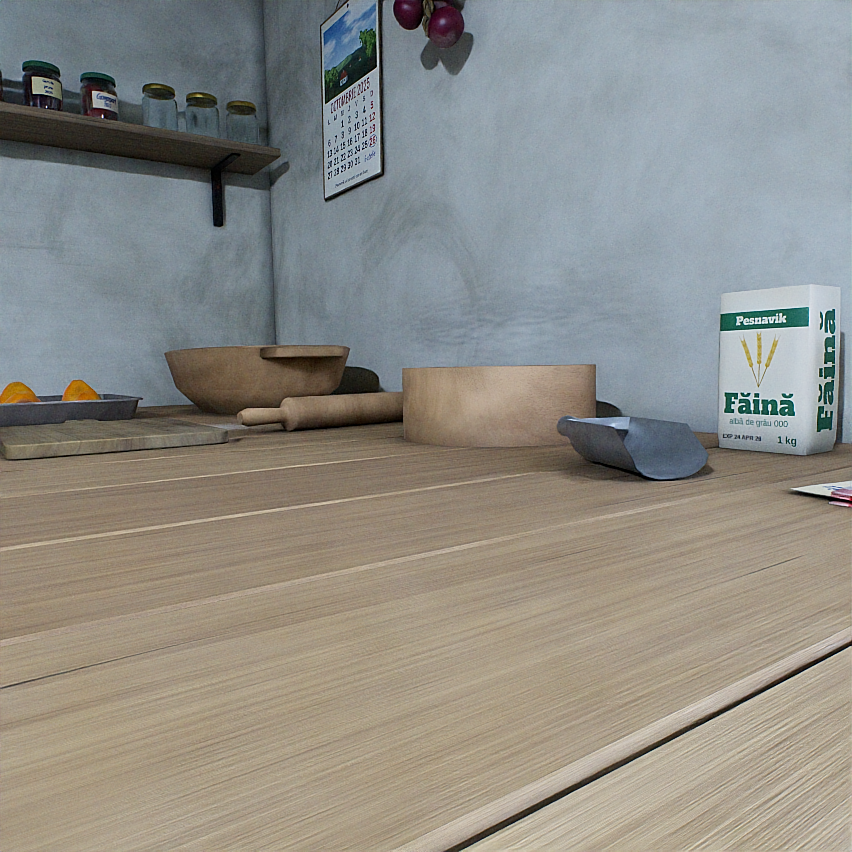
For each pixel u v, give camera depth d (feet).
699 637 0.796
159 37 6.384
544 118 3.832
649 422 2.130
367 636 0.820
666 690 0.670
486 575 1.047
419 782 0.530
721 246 3.015
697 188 3.091
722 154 2.981
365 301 5.603
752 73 2.847
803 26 2.668
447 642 0.797
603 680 0.694
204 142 5.976
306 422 3.514
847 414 2.635
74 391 4.991
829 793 0.506
